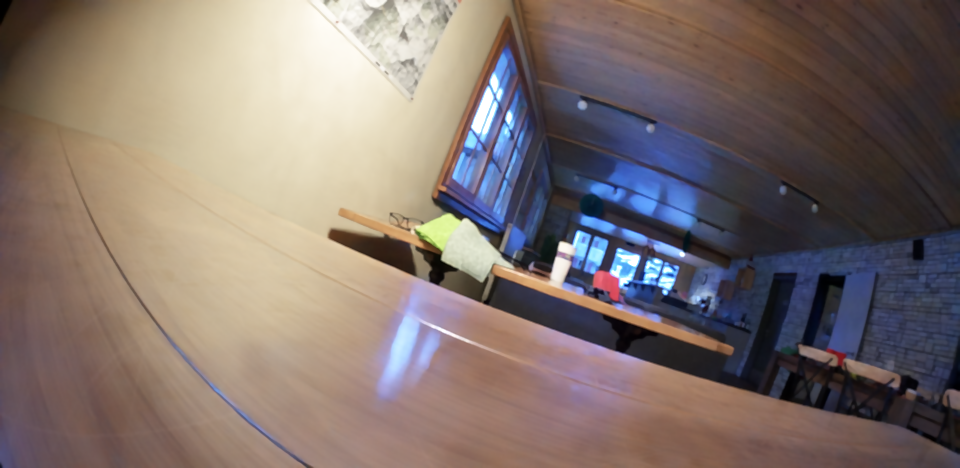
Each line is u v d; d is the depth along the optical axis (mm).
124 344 54
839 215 2811
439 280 1631
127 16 320
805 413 233
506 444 102
